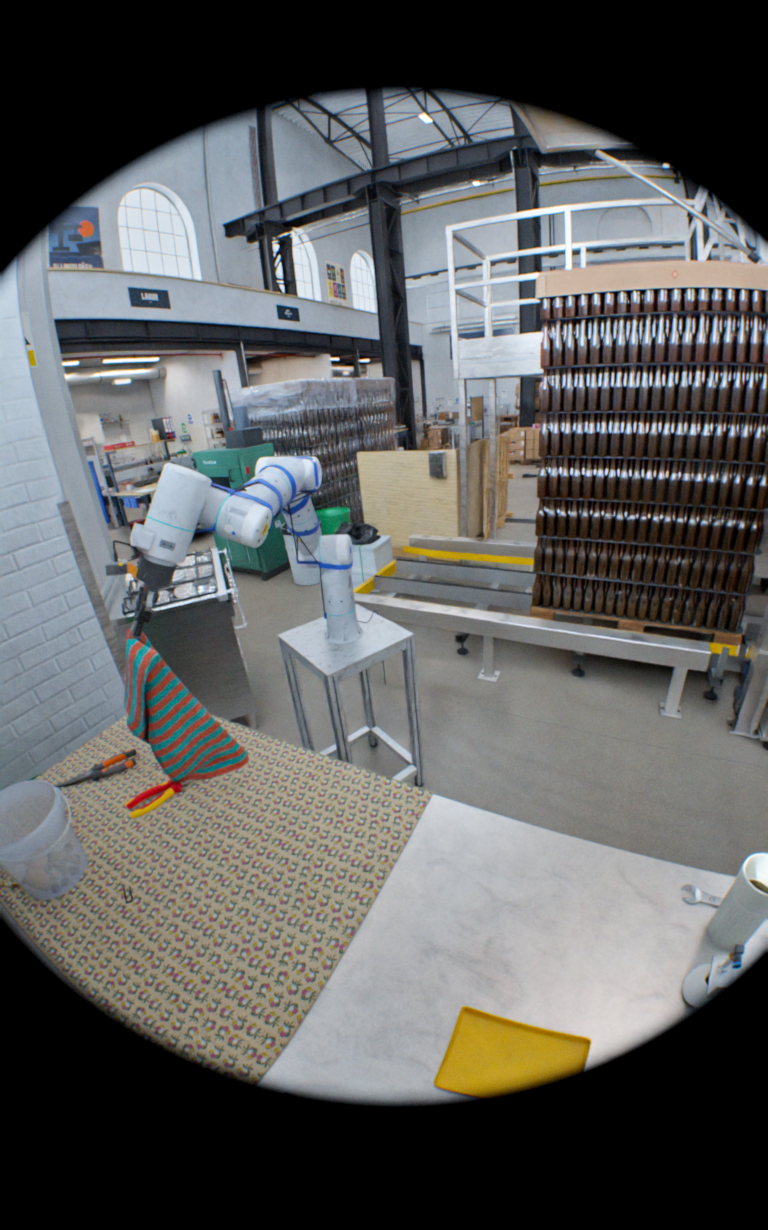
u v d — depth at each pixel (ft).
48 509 5.276
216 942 2.346
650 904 2.342
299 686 6.422
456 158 29.440
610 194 52.824
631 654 7.721
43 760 5.502
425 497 15.542
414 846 2.893
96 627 6.069
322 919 2.468
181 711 3.288
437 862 2.771
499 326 52.267
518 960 2.170
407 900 2.551
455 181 32.960
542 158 29.452
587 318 6.771
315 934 2.386
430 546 14.066
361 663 5.397
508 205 59.219
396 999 2.043
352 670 5.337
